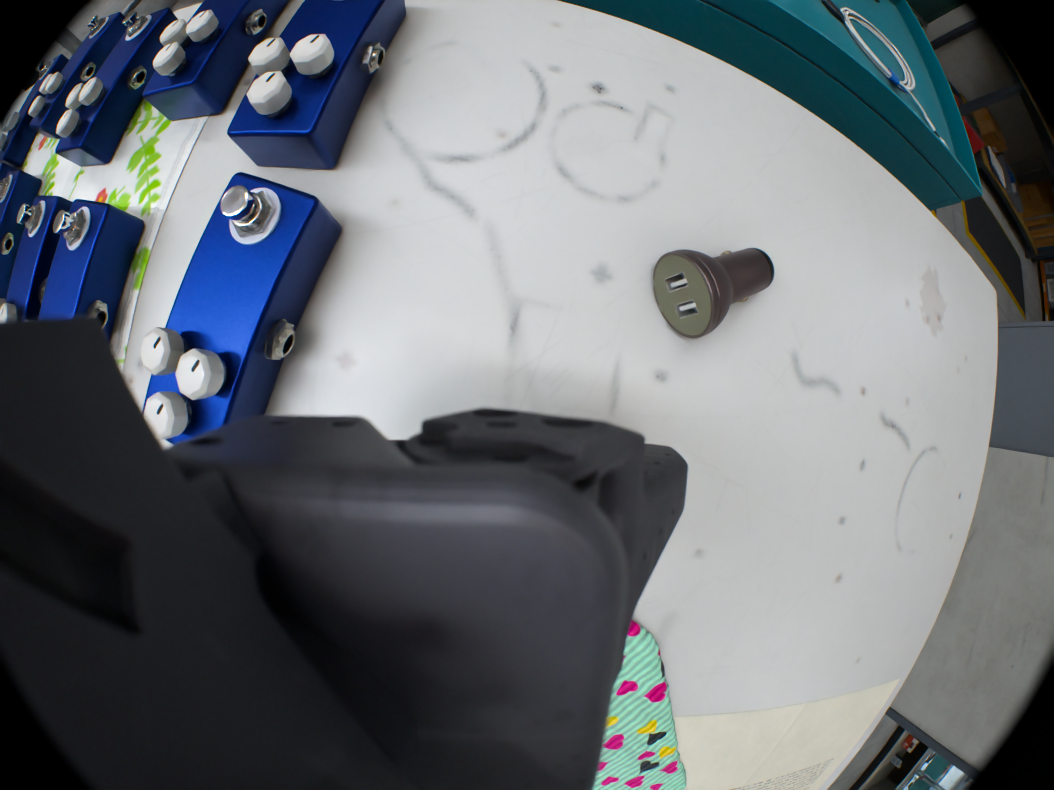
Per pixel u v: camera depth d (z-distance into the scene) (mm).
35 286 109
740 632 196
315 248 145
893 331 201
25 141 99
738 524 191
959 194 235
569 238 174
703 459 186
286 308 144
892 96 189
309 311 163
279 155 143
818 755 224
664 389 182
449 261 169
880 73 218
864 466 202
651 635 186
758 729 206
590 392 178
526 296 173
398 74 160
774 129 185
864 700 225
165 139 144
